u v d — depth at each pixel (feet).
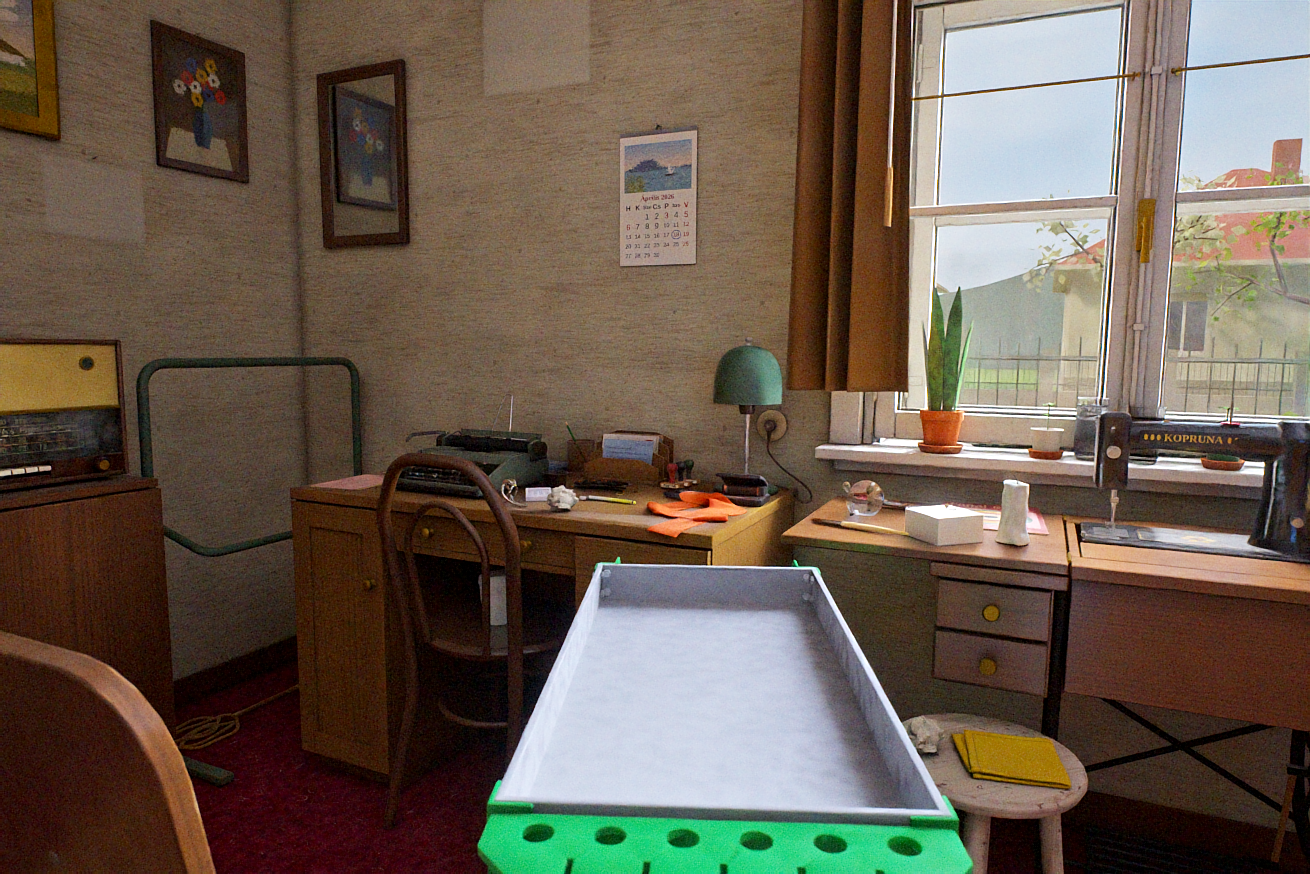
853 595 7.009
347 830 6.259
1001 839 6.219
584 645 3.614
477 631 6.334
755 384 6.491
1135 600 4.461
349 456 9.328
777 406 7.130
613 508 6.099
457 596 7.325
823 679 3.265
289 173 9.181
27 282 6.871
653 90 7.327
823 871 1.796
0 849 2.406
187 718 8.100
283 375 9.268
